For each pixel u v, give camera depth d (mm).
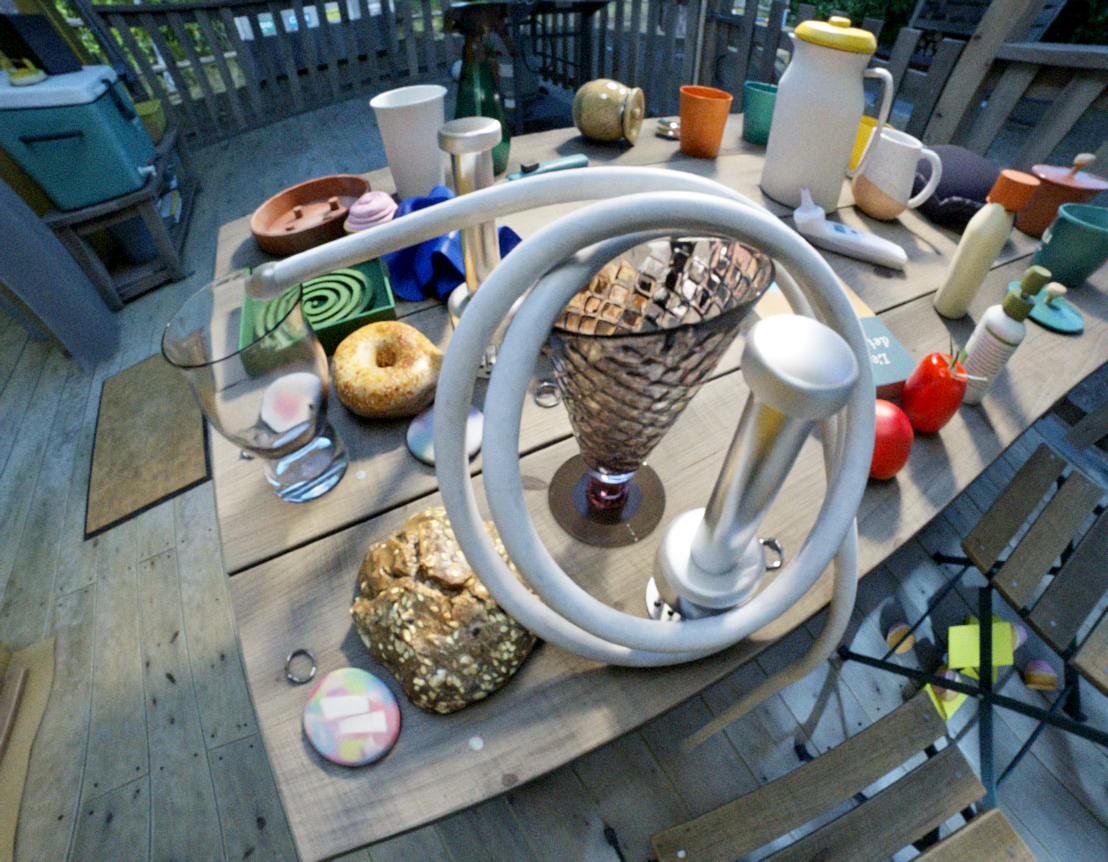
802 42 461
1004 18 1022
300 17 2791
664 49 2157
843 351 154
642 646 233
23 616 985
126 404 1430
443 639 257
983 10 4635
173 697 899
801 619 293
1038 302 504
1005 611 1009
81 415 1421
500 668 260
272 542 324
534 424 385
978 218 402
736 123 837
